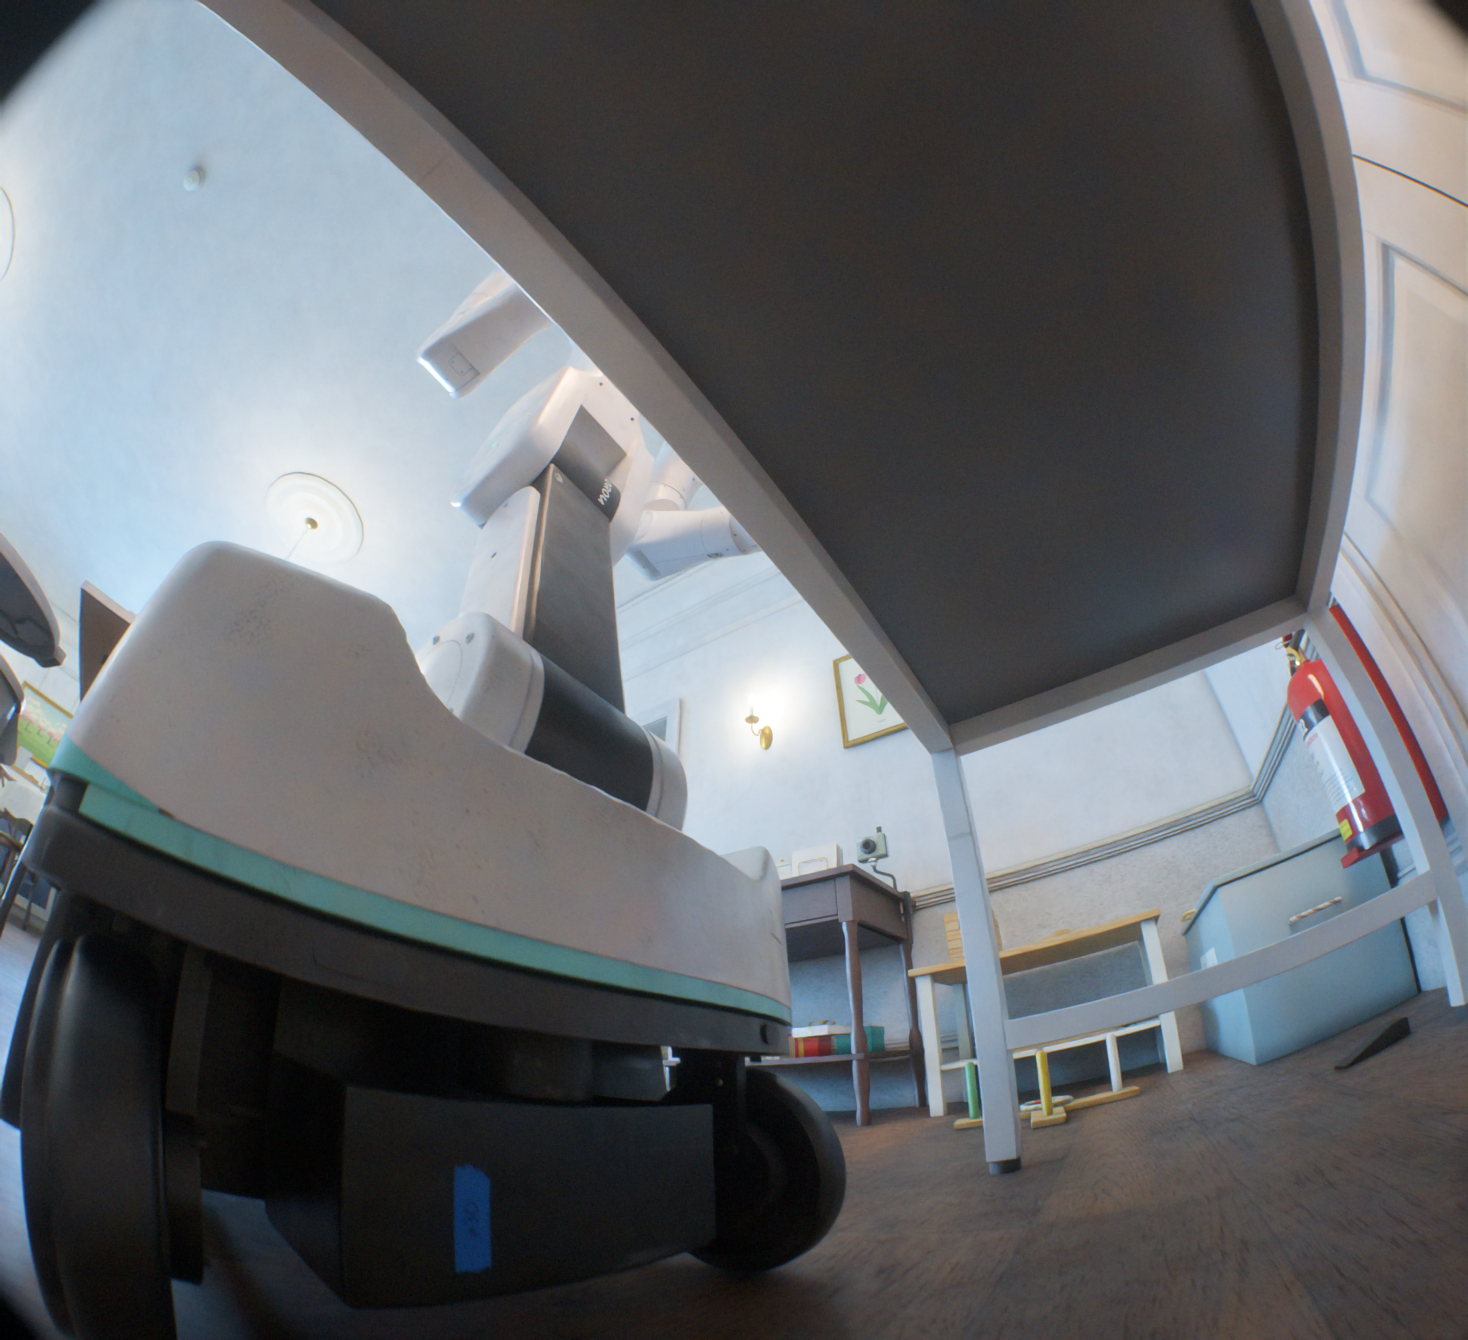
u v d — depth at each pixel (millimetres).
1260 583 686
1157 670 800
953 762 934
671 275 402
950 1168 665
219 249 1590
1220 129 229
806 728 2970
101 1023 79
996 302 417
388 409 2709
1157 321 406
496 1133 207
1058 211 338
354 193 1650
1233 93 194
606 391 760
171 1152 87
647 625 4154
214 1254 129
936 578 699
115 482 2501
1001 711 929
